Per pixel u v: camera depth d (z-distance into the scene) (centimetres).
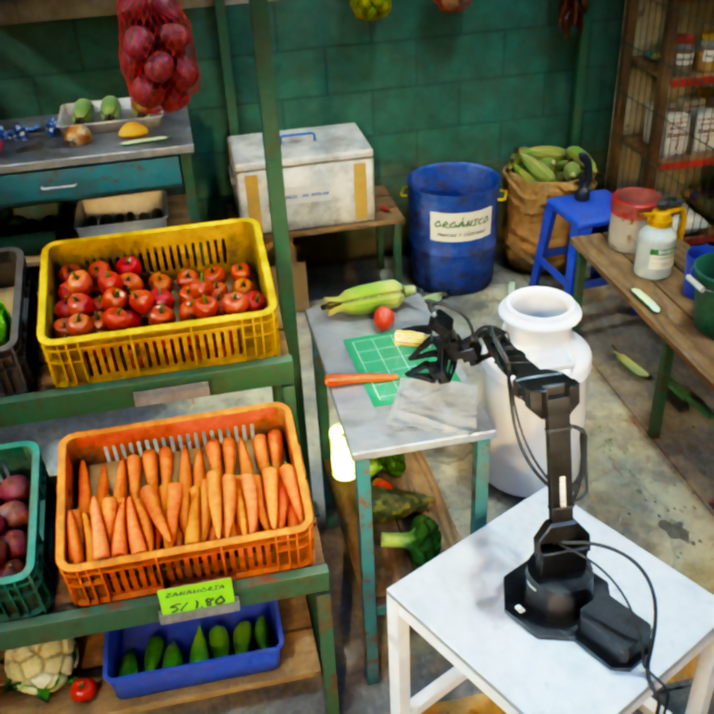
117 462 206.2
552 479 162.5
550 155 397.1
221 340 207.4
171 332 196.2
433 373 193.4
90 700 210.5
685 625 168.0
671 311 298.0
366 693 228.5
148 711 226.9
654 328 292.4
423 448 191.2
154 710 227.1
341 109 394.3
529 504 197.6
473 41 390.2
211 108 382.8
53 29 354.3
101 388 198.8
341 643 242.1
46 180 322.3
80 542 183.1
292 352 252.2
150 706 209.2
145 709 209.4
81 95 369.4
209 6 361.3
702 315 282.3
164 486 191.0
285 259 236.7
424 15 380.2
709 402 325.4
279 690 230.4
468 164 404.8
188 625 227.5
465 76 397.7
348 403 203.5
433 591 177.8
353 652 239.4
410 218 395.0
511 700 156.2
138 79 195.6
